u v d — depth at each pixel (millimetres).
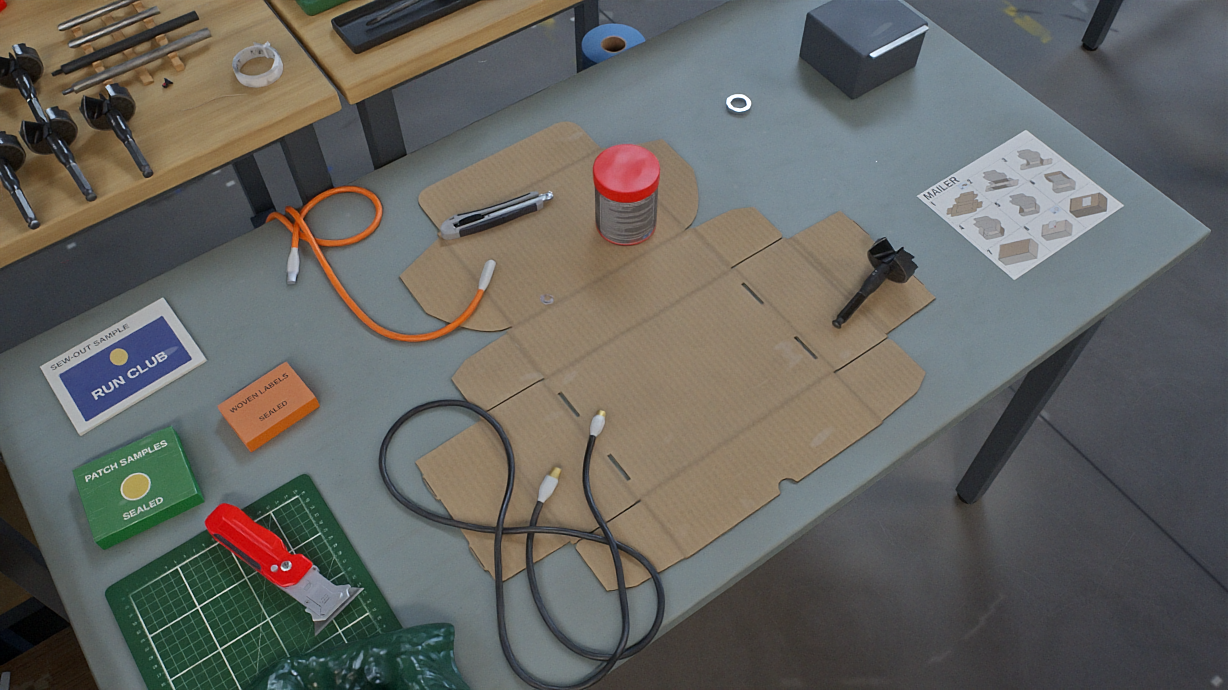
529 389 1093
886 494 1881
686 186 1255
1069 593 1772
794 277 1176
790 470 1038
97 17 1244
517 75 2516
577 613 959
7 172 1074
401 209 1240
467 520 1009
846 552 1818
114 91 1110
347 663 902
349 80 1193
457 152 1293
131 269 2182
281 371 1086
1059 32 2605
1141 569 1796
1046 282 1175
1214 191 2298
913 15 1325
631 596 968
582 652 931
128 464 1023
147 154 1128
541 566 985
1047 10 2654
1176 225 1223
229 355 1122
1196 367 2033
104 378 1100
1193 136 2396
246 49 1201
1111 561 1804
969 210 1235
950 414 1077
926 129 1313
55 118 1089
